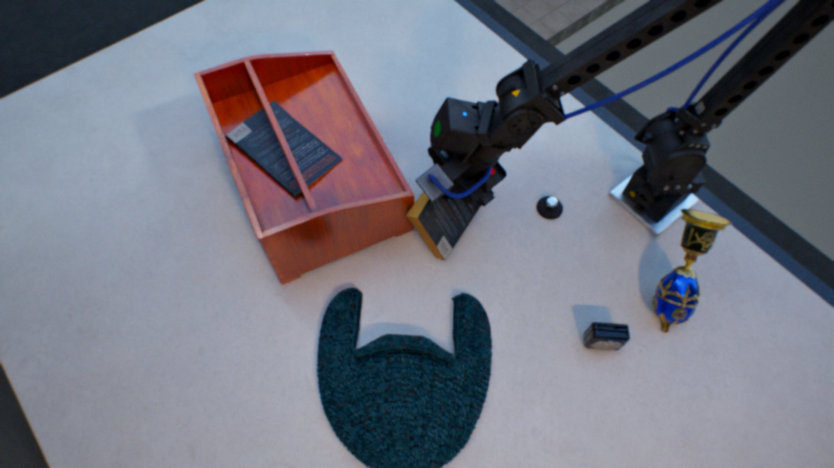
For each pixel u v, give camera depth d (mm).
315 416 847
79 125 1112
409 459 791
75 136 1099
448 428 814
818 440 830
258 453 823
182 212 1017
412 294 941
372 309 928
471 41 1220
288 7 1272
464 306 911
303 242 864
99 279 955
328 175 938
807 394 862
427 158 1073
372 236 948
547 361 887
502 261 970
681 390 865
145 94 1150
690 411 850
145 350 896
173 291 944
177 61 1193
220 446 827
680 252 977
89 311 927
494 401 858
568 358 889
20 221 1009
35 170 1061
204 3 1278
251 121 977
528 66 743
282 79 1039
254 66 987
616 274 958
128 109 1131
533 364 885
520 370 880
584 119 1118
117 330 912
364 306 931
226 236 994
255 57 975
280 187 927
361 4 1276
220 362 887
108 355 892
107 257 974
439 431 813
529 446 827
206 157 1075
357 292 919
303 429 839
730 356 890
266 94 1023
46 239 991
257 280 953
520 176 1053
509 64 1188
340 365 857
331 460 818
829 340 902
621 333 848
